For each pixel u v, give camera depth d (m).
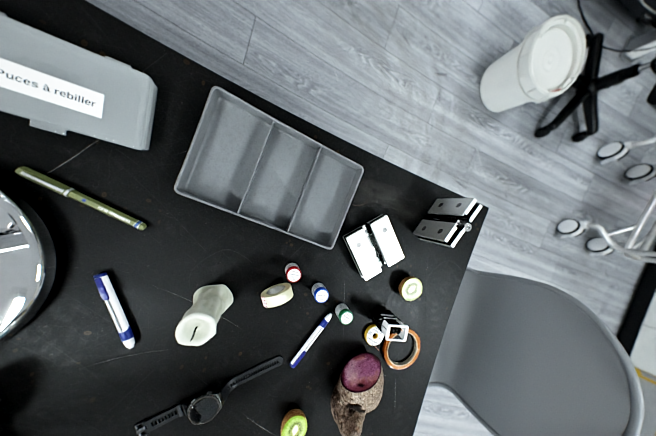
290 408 0.510
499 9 1.387
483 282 0.883
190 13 1.000
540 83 1.225
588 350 0.687
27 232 0.344
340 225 0.458
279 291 0.434
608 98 1.687
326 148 0.433
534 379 0.763
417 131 1.338
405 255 0.549
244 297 0.457
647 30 1.689
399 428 0.597
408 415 0.601
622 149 1.627
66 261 0.381
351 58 1.190
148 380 0.430
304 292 0.489
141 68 0.379
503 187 1.555
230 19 1.037
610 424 0.656
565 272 1.792
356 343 0.538
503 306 0.838
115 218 0.385
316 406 0.527
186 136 0.402
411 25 1.258
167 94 0.390
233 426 0.481
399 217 0.533
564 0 1.494
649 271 1.978
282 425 0.485
